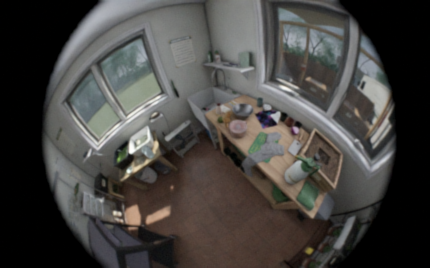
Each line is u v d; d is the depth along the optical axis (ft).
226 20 2.159
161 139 5.360
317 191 1.271
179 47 3.064
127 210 3.362
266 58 2.446
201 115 4.069
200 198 4.146
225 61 3.802
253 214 3.350
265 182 3.688
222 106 3.556
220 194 4.199
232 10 1.660
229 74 4.154
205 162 5.411
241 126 2.721
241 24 1.962
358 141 0.784
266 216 3.156
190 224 3.284
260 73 2.812
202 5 1.942
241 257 1.956
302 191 1.397
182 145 5.699
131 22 1.084
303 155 1.604
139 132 4.018
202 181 4.718
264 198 3.741
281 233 2.383
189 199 4.134
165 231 2.926
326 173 1.262
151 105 3.980
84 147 1.925
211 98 5.589
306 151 1.735
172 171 5.214
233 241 2.610
